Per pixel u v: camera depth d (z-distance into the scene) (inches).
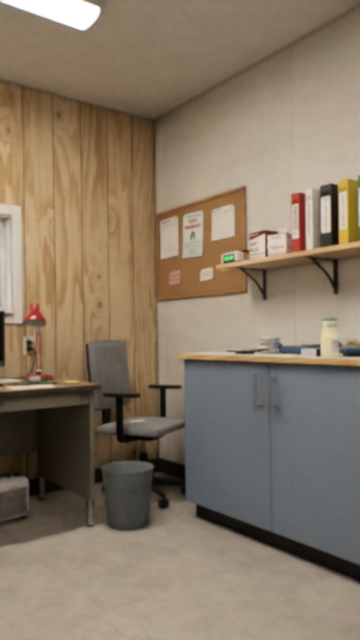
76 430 123.69
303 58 122.87
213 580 92.37
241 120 138.28
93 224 155.42
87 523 119.26
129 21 115.79
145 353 164.46
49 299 147.33
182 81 142.83
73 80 141.59
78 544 109.13
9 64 133.26
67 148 151.34
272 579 92.52
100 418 155.38
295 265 124.52
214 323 146.41
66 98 151.53
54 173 148.97
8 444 134.89
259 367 105.91
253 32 120.66
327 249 104.35
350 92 113.28
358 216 99.40
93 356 138.08
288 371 100.19
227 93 142.35
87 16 109.05
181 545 107.70
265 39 123.57
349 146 113.40
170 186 161.75
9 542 111.00
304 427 97.34
